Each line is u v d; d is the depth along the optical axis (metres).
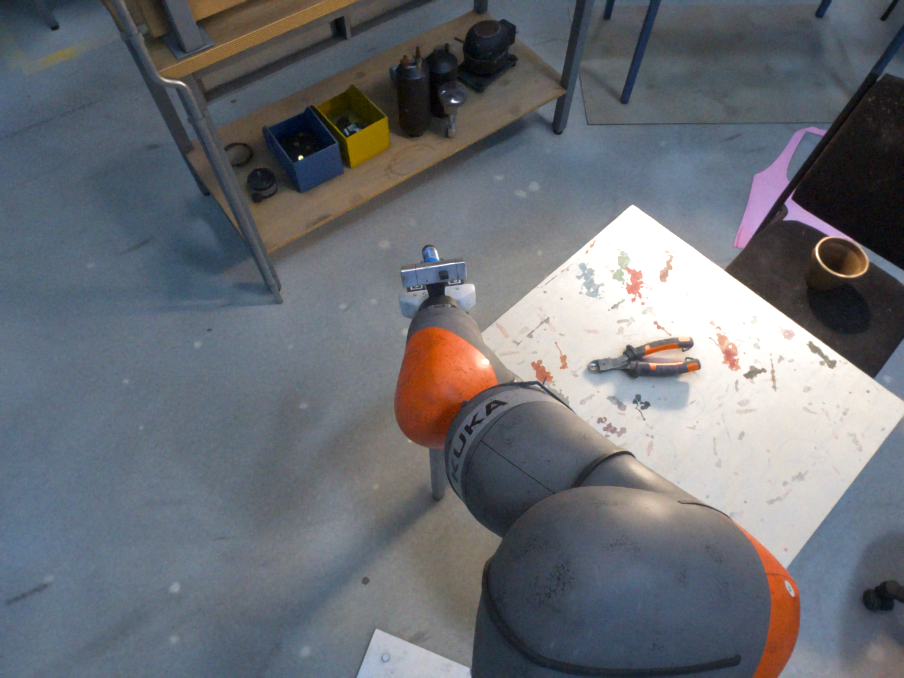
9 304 2.033
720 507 1.016
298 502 1.733
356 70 2.239
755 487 1.031
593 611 0.354
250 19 1.312
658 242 1.264
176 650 1.562
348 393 1.886
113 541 1.685
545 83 2.208
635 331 1.168
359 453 1.799
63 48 2.617
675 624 0.359
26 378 1.909
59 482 1.760
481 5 2.357
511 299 2.041
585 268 1.234
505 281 2.074
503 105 2.156
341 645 1.567
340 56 2.593
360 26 1.558
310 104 2.159
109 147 2.355
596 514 0.390
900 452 1.800
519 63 2.256
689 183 2.272
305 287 2.063
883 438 1.070
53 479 1.764
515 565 0.389
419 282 0.875
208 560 1.662
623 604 0.355
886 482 1.759
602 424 1.082
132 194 2.248
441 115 2.114
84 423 1.842
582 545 0.372
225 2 1.269
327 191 1.977
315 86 2.201
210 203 2.229
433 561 1.660
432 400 0.707
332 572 1.648
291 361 1.936
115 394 1.885
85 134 2.386
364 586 1.631
